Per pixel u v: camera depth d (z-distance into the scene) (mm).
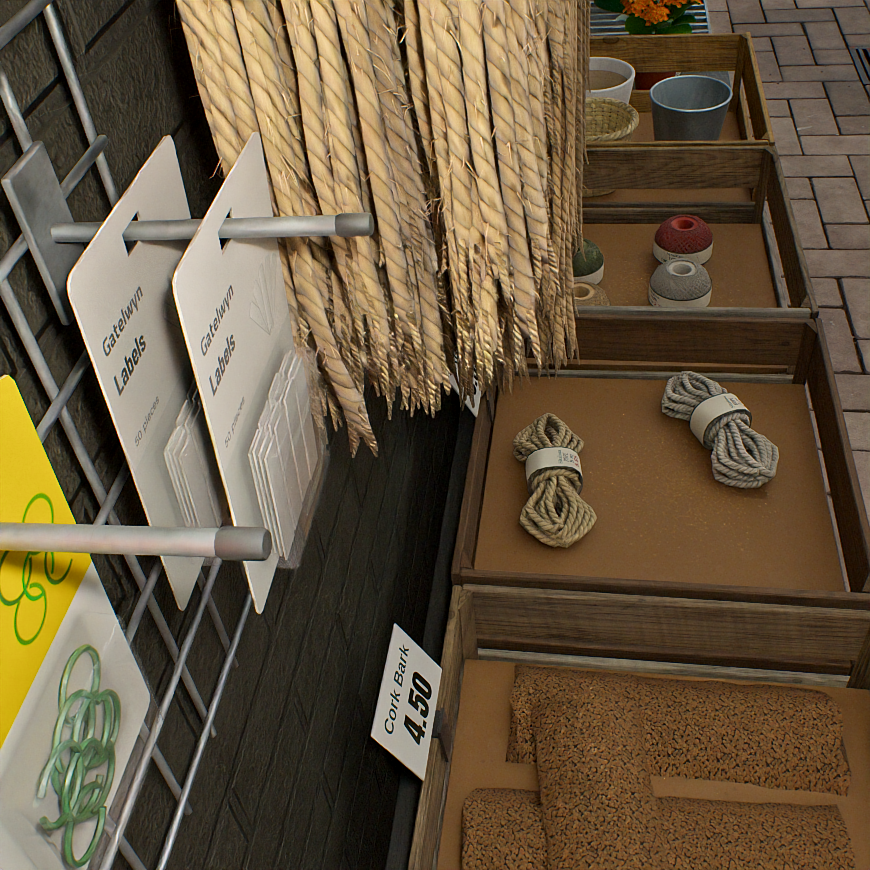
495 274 353
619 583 922
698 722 873
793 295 1298
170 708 468
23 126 294
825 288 2050
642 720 879
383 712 770
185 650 420
